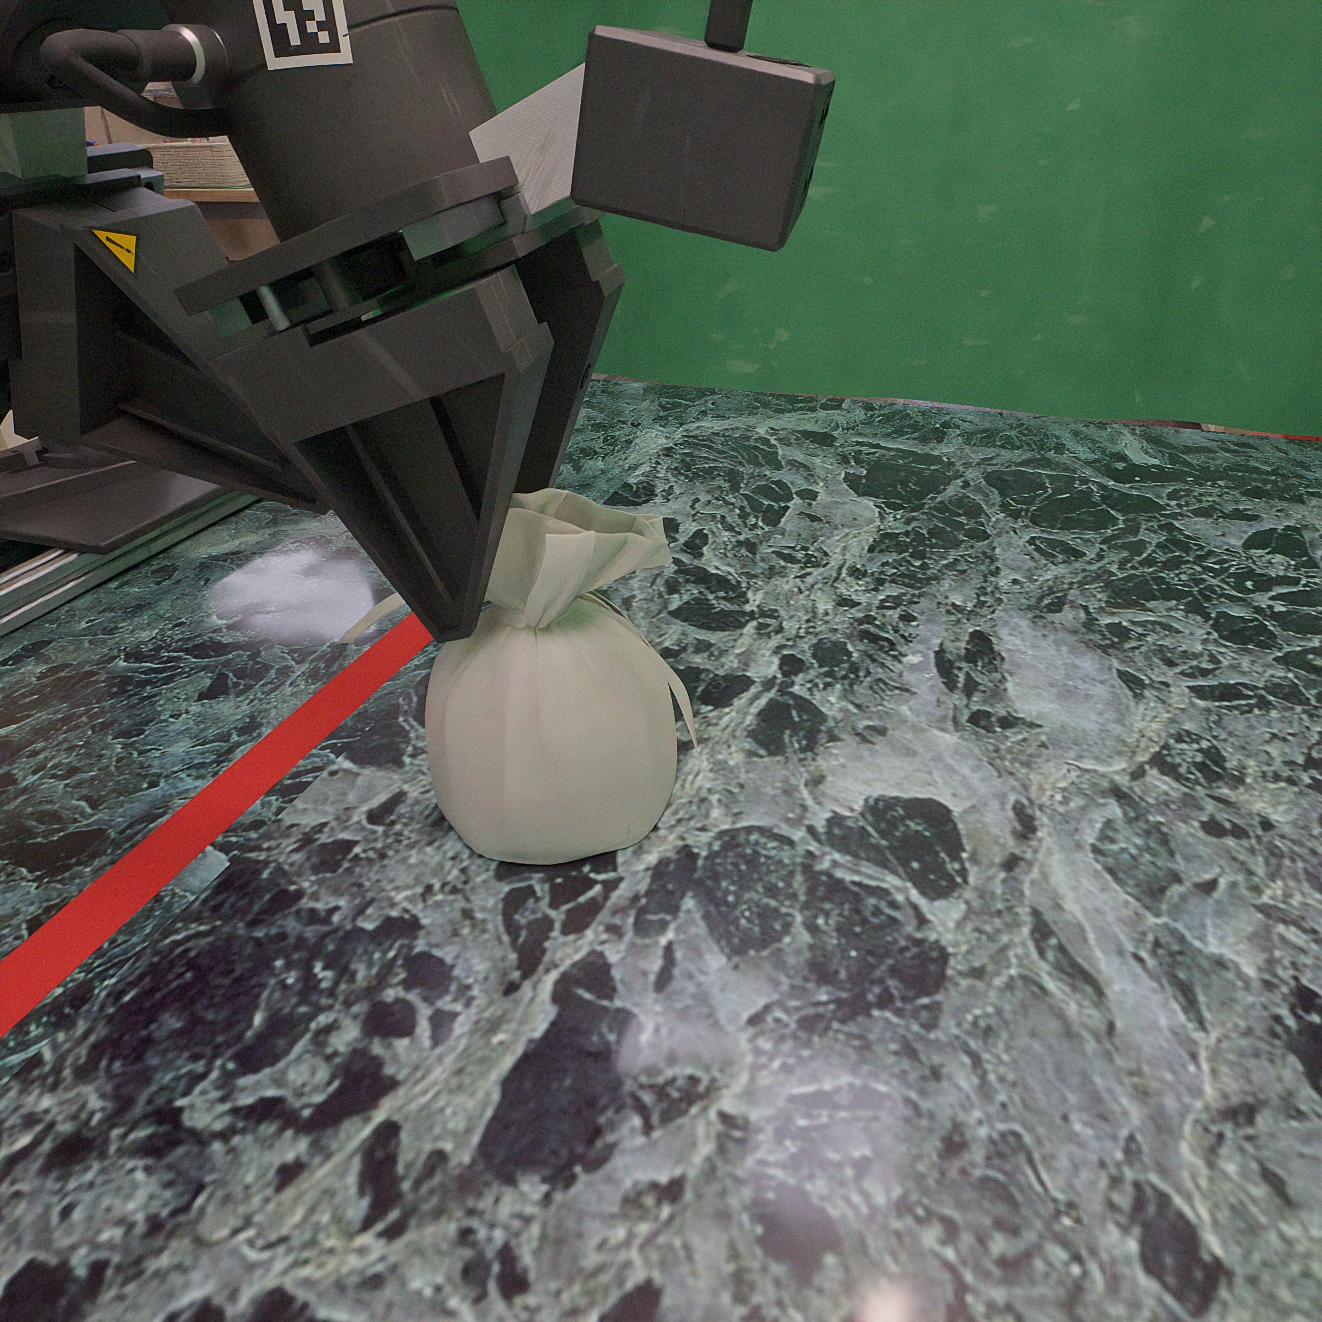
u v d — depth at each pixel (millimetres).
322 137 189
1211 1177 198
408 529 238
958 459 604
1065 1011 236
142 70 167
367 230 178
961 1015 236
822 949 255
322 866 285
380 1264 186
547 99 193
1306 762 324
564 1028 234
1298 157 574
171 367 271
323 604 440
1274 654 388
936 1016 236
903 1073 222
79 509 481
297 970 251
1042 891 273
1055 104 596
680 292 738
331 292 192
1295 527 504
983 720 349
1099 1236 188
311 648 404
